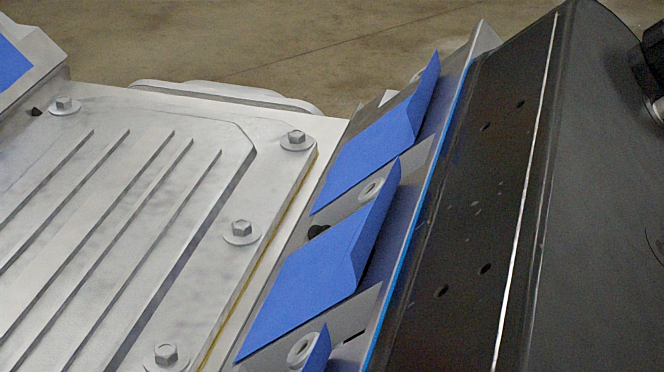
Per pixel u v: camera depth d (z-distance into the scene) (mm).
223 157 539
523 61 419
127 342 414
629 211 351
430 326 286
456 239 322
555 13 441
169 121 574
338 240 408
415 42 3072
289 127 582
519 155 339
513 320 253
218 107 622
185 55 2980
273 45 3047
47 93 626
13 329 415
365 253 353
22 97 600
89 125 569
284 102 637
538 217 292
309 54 2991
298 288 398
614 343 283
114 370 403
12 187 511
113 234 470
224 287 451
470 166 366
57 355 402
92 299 433
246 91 659
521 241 286
